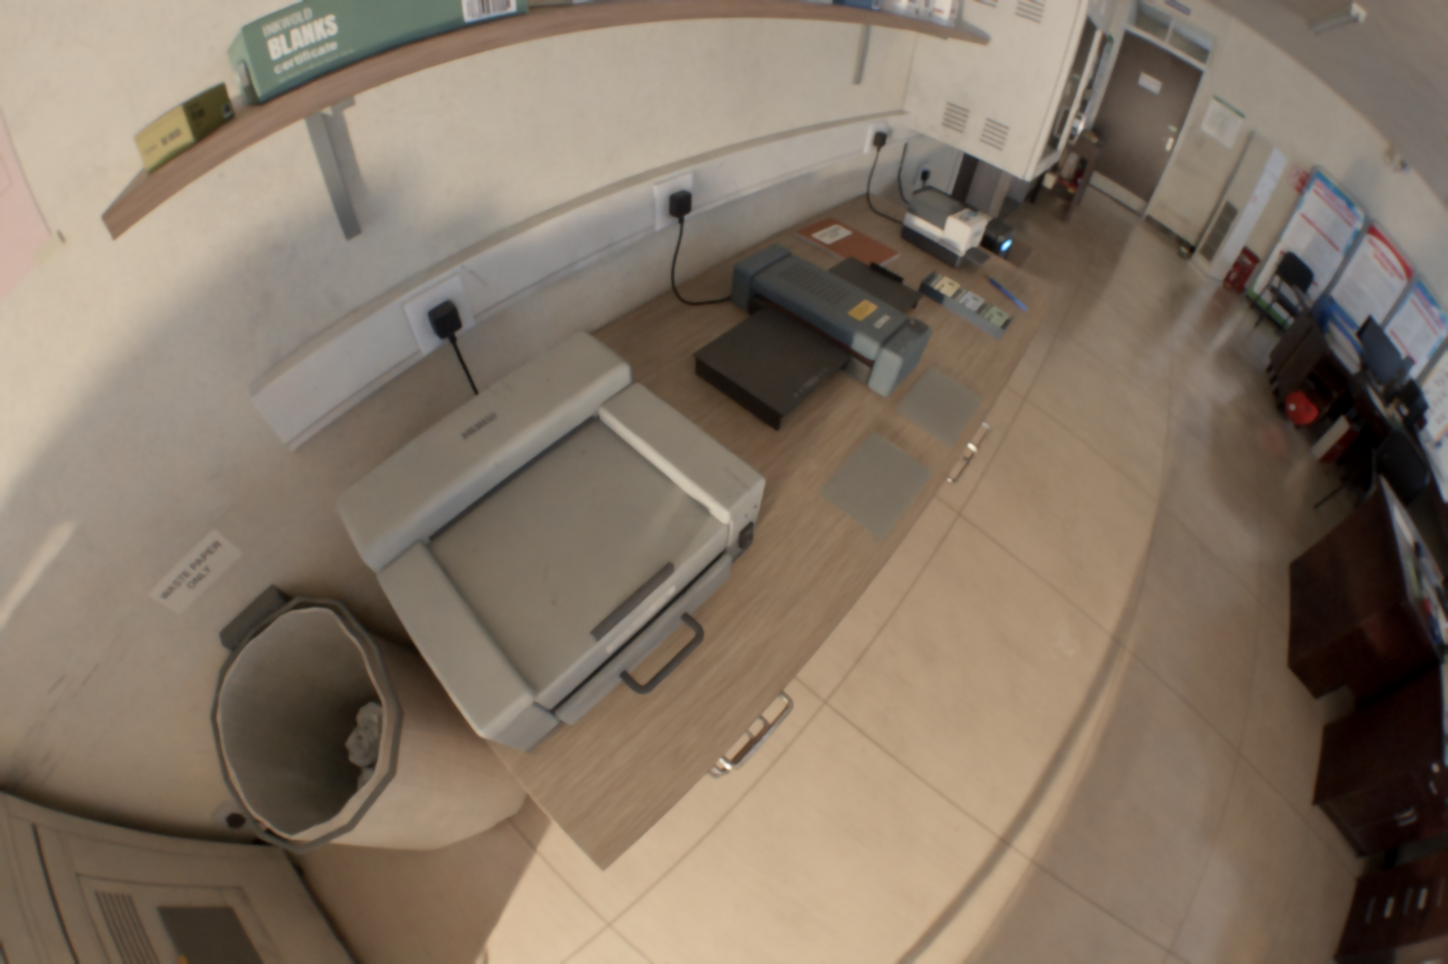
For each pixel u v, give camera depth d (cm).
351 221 42.8
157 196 14.4
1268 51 157.5
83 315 21.4
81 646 29.7
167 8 12.5
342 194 40.0
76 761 27.9
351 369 51.5
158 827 46.2
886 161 128.6
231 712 49.5
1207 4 179.4
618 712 50.3
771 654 54.9
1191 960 57.5
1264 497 170.2
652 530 49.4
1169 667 123.1
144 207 14.0
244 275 36.5
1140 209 404.2
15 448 17.3
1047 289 107.2
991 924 84.1
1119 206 408.3
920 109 111.7
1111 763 106.9
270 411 44.7
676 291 89.0
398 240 49.9
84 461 26.6
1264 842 74.1
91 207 17.4
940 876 94.2
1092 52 90.7
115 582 34.1
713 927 88.6
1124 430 189.0
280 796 49.7
